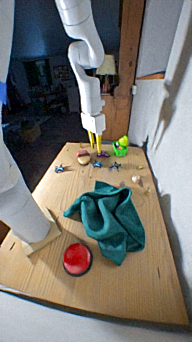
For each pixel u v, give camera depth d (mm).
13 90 4470
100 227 337
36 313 180
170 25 776
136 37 966
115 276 270
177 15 731
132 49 1034
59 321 170
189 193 297
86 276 271
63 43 3195
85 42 258
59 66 4846
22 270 275
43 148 2073
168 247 318
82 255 284
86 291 247
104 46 3629
